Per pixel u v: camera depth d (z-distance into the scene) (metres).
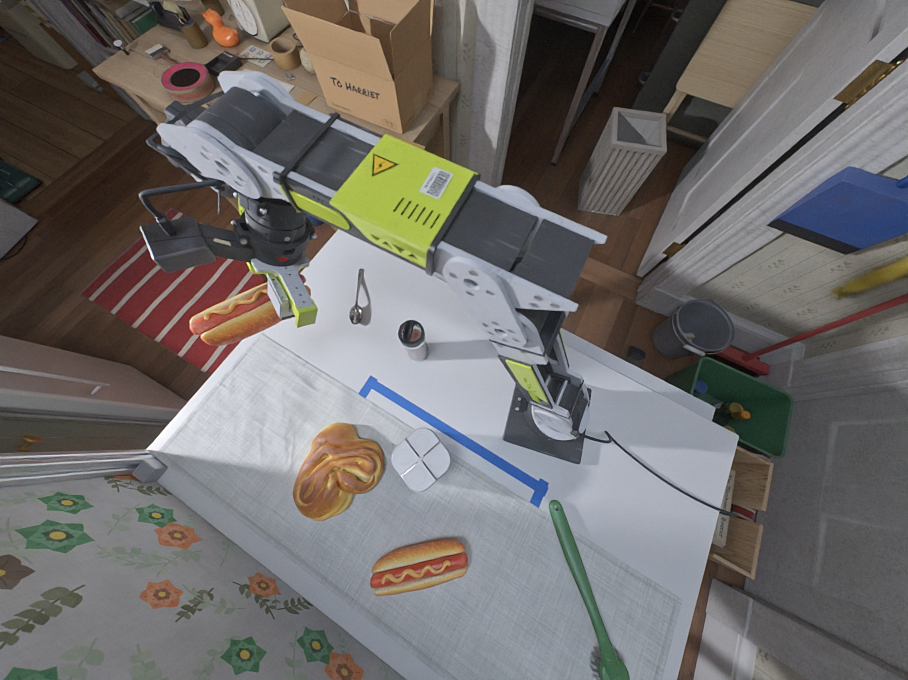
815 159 0.854
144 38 1.187
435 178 0.206
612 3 1.249
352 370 0.613
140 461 0.530
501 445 0.568
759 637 1.030
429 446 0.471
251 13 1.106
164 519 0.476
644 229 1.830
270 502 0.533
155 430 1.158
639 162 1.522
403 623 0.479
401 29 0.808
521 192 0.202
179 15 1.159
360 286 0.676
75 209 1.850
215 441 0.566
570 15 1.351
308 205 0.218
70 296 1.660
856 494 1.057
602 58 2.353
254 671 0.348
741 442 1.210
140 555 0.398
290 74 1.127
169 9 1.152
